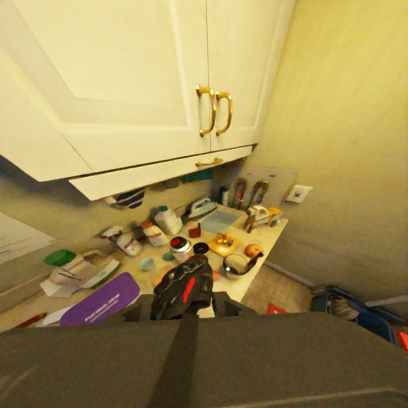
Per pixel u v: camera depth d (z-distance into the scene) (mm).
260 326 60
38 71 127
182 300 92
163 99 215
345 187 486
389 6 256
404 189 398
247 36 267
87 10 127
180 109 248
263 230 675
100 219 515
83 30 131
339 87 353
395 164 378
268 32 301
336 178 486
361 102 347
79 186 190
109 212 527
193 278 120
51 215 399
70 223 447
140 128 214
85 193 200
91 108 164
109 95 167
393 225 469
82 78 145
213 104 247
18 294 429
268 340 52
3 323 395
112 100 172
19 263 403
